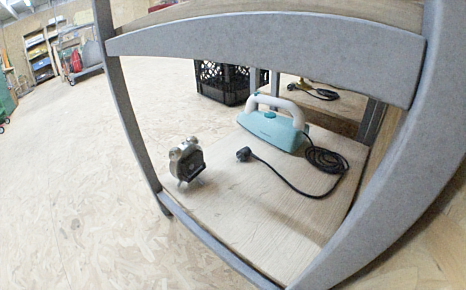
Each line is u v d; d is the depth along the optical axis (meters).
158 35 0.136
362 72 0.058
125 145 0.867
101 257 0.409
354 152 0.557
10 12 1.748
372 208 0.073
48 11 3.155
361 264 0.091
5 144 0.985
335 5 0.068
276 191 0.453
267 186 0.468
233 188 0.467
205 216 0.402
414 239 0.063
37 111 1.585
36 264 0.326
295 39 0.071
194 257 0.438
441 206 0.051
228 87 1.087
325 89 0.878
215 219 0.395
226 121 1.012
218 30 0.095
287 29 0.070
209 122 1.010
